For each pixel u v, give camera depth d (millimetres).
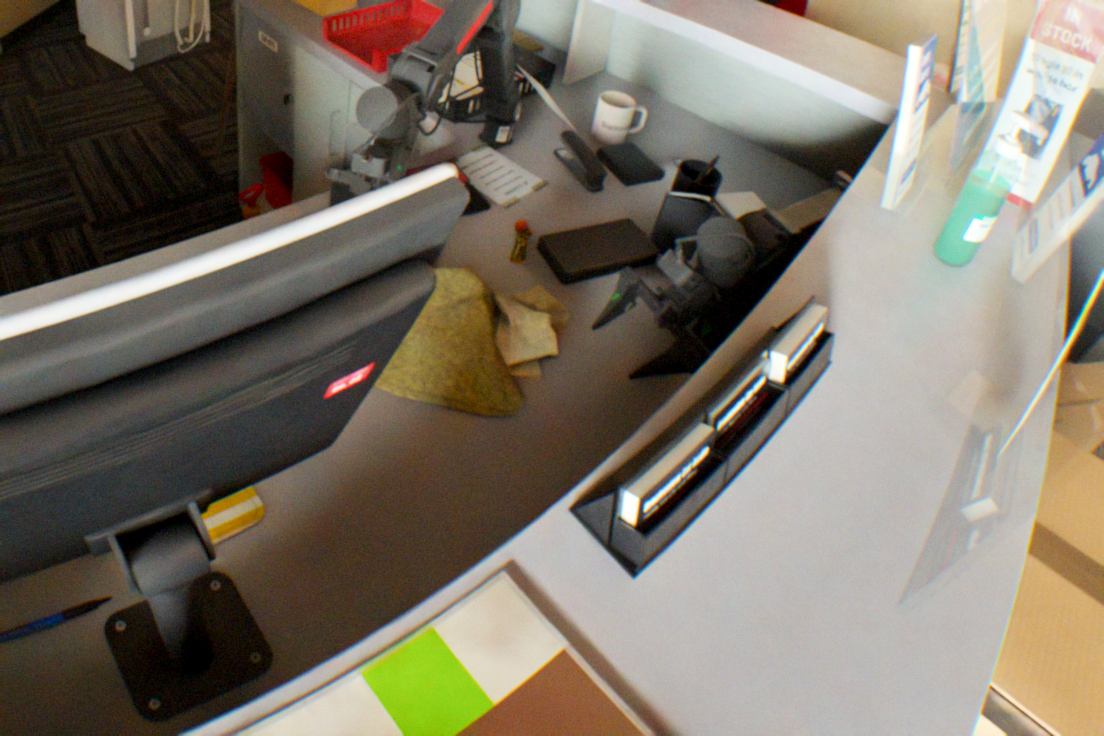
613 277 906
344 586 524
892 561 245
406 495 618
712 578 282
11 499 238
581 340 800
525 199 1109
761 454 356
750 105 1215
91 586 523
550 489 601
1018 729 161
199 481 348
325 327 280
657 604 277
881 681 182
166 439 265
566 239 963
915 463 303
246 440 328
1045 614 209
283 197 2323
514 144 1278
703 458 334
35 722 388
